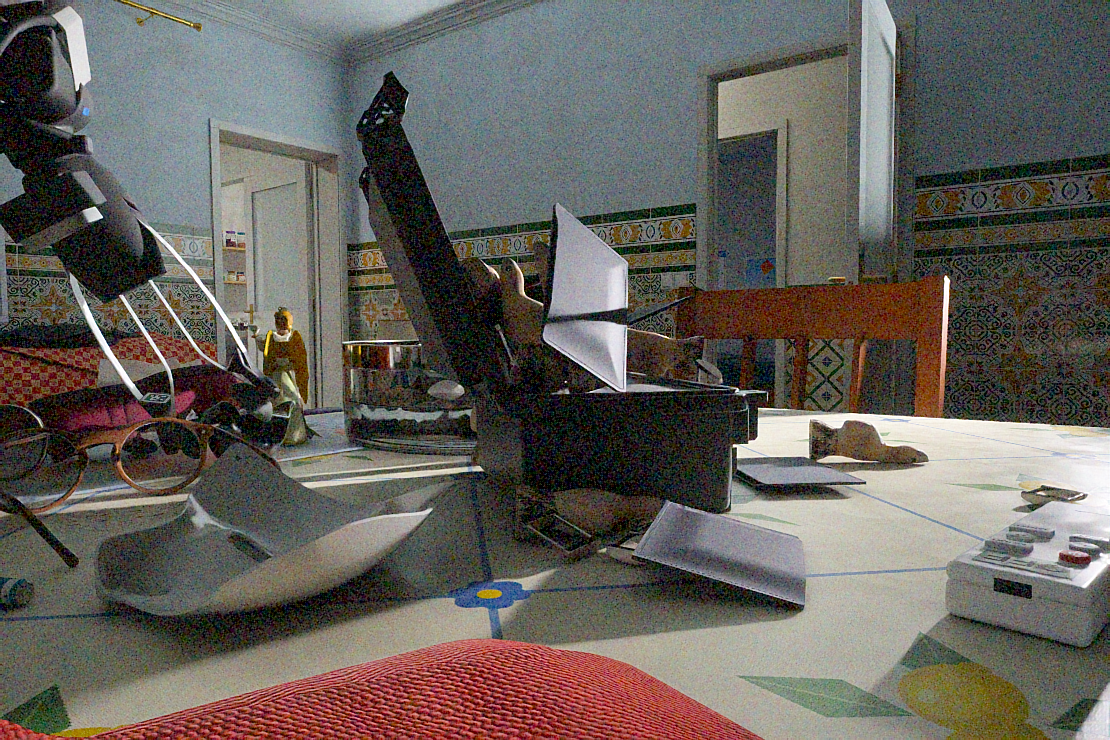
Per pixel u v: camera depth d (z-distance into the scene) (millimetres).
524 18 4069
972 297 2828
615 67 3737
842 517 428
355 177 4995
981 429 795
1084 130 2602
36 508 446
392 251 456
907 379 2975
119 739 151
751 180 7764
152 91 3976
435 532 402
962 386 2863
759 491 498
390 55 4730
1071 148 2627
